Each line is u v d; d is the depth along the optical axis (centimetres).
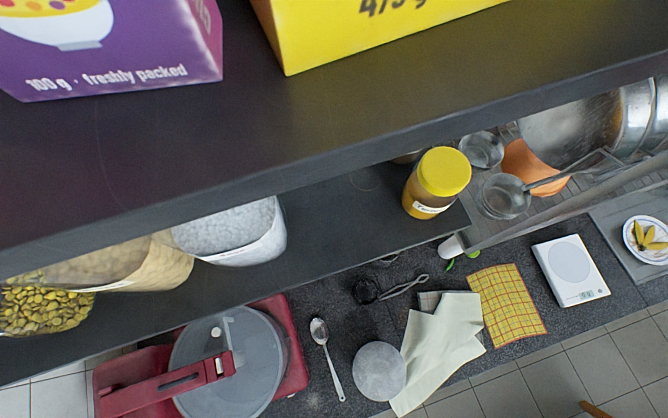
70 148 10.9
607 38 12.3
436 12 11.9
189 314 39.4
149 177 10.5
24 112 11.5
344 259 41.5
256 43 12.5
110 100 11.6
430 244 109.0
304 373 86.1
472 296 99.8
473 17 12.8
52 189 10.4
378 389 88.1
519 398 164.8
